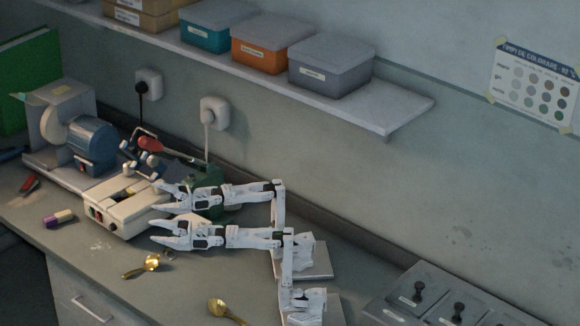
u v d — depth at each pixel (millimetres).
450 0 1761
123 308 2221
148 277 2215
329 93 1904
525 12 1657
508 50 1734
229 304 2146
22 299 3494
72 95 2481
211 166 2242
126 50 2602
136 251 2298
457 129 1939
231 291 2185
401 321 1863
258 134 2404
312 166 2328
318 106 1902
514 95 1785
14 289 3541
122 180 2406
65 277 2366
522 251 1997
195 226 2299
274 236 1937
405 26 1878
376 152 2146
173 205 2054
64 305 2468
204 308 2131
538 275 2001
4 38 3059
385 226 2263
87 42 2717
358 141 2167
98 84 2799
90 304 2344
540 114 1766
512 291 2082
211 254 2299
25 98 2388
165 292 2172
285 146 2357
